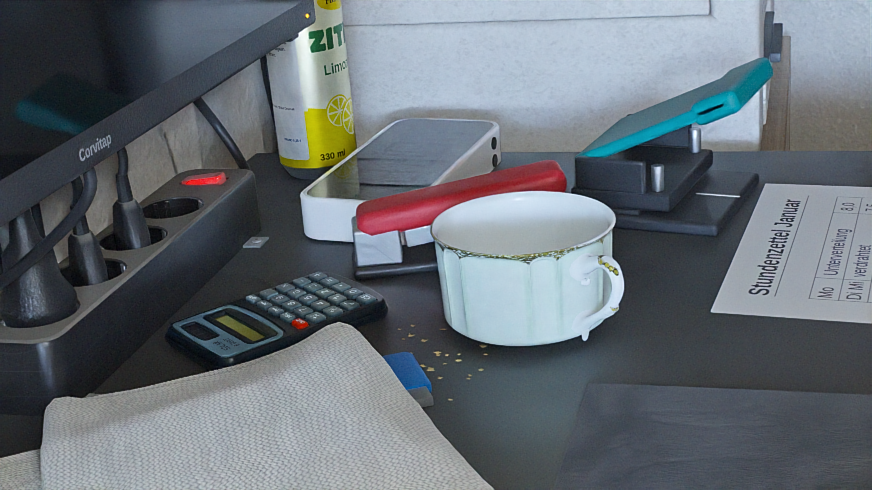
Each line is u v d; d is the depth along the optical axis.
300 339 0.703
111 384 0.687
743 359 0.654
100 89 0.544
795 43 1.479
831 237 0.791
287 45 0.941
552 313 0.668
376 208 0.785
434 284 0.776
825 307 0.700
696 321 0.699
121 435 0.563
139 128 0.578
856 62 1.470
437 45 1.051
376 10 1.053
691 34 0.998
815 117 1.503
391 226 0.782
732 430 0.585
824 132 1.507
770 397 0.610
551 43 1.027
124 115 0.565
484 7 1.030
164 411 0.581
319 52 0.944
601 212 0.709
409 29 1.053
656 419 0.600
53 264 0.669
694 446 0.575
